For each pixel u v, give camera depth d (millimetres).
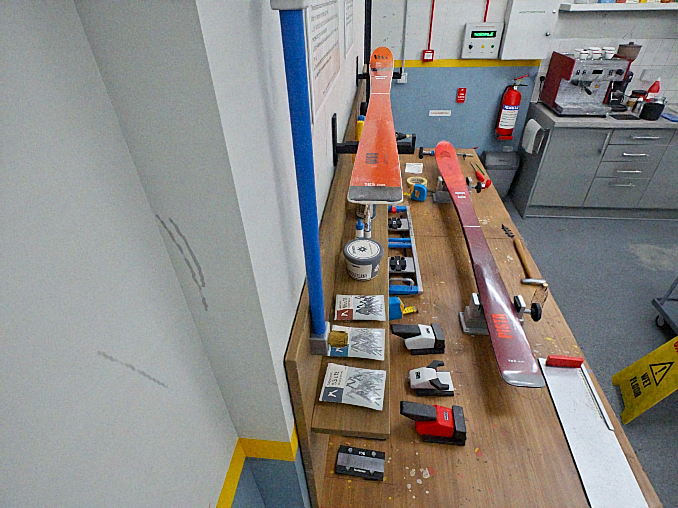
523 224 3345
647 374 1799
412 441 897
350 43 1223
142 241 304
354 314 790
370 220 1023
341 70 1024
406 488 813
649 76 3073
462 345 1130
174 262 349
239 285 358
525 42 2942
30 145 202
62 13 218
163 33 232
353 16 1354
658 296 2543
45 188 213
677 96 3175
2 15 184
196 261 345
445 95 3381
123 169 278
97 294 256
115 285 274
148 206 310
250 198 329
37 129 206
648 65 3063
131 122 269
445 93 3371
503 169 3446
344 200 1076
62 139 223
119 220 276
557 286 2658
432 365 1013
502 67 3197
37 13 202
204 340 416
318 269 495
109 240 266
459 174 1901
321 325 559
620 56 2771
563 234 3196
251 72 319
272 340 421
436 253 1518
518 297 1131
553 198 3260
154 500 335
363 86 1943
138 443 309
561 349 1106
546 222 3361
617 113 2982
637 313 2421
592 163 3040
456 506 782
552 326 1181
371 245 904
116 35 235
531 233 3222
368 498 799
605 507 765
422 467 848
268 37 362
